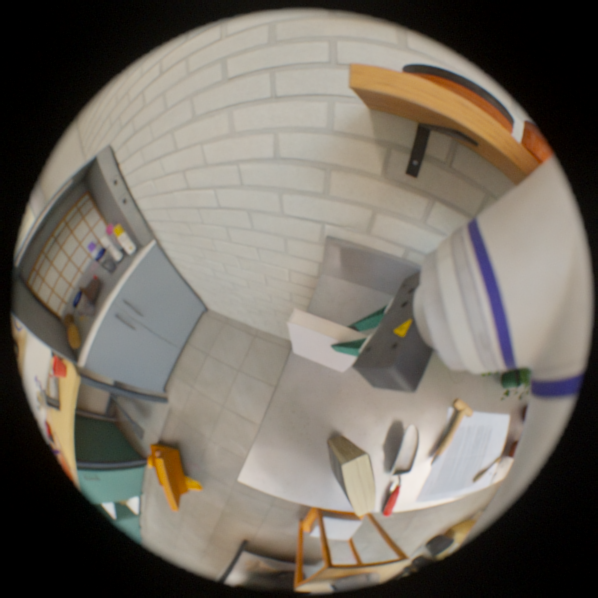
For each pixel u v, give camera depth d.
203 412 1.045
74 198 0.274
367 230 0.398
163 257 0.860
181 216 0.565
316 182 0.337
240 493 0.721
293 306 0.860
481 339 0.056
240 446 0.936
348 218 0.387
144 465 0.630
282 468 0.286
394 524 0.468
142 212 0.607
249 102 0.198
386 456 0.289
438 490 0.192
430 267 0.092
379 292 0.524
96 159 0.196
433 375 0.385
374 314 0.232
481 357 0.059
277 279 0.720
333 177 0.315
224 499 0.668
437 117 0.053
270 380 1.200
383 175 0.273
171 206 0.527
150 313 0.859
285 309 0.923
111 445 0.503
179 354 1.266
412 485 0.227
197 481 0.722
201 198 0.463
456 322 0.069
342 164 0.285
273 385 1.181
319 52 0.079
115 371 0.601
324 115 0.205
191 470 0.769
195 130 0.258
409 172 0.235
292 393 0.383
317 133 0.243
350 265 0.483
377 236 0.401
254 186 0.392
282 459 0.299
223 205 0.470
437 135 0.153
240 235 0.566
